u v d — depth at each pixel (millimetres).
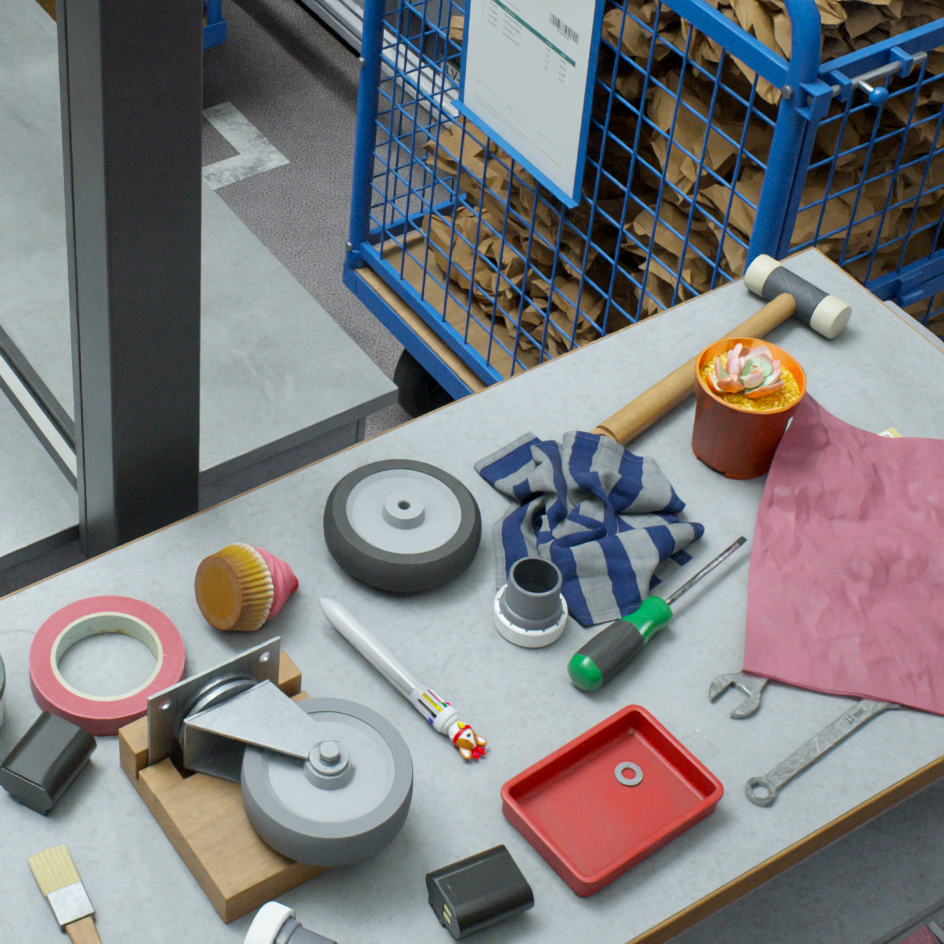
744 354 1715
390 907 1404
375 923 1395
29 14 2399
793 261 1941
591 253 2483
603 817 1460
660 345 1846
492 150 2678
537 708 1536
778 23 2085
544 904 1410
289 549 1648
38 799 1442
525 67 2365
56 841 1436
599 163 2312
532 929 1395
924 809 1788
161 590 1612
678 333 1859
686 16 2092
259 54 3757
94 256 1541
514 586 1559
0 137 2217
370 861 1432
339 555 1612
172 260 1556
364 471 1664
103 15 1387
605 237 2496
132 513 1698
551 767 1476
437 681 1552
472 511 1634
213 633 1581
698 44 2185
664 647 1583
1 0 2420
